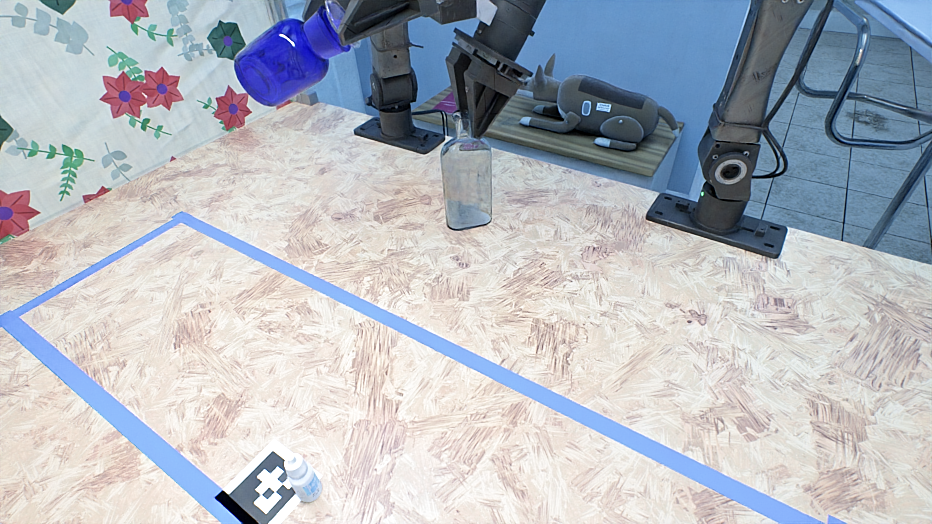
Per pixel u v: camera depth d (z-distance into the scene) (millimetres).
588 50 1964
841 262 673
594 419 512
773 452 477
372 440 505
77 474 491
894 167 2448
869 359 553
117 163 891
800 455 474
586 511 444
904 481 452
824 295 628
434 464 483
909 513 431
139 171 927
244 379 569
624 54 1901
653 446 487
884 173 2412
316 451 499
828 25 3966
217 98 1007
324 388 555
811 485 453
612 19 1849
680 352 571
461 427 512
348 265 713
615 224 758
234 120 1055
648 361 564
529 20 584
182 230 795
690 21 1718
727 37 1688
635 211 781
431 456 489
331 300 660
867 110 2919
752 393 527
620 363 563
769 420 503
